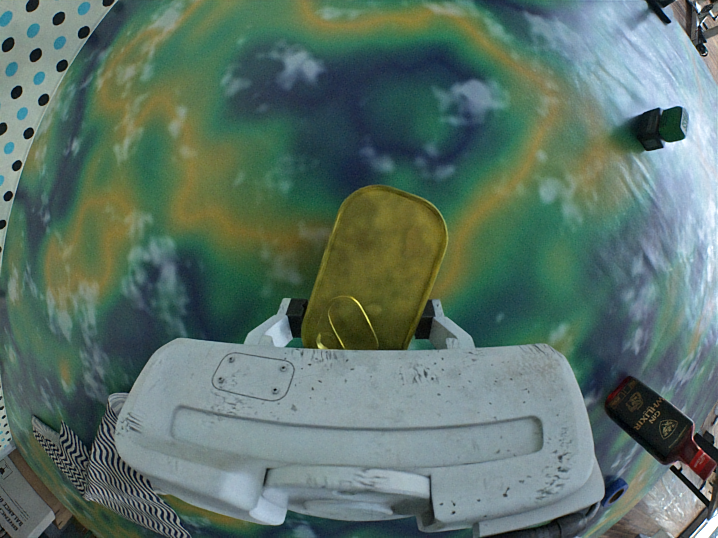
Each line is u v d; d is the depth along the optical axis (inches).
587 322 9.17
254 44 8.05
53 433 11.15
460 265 9.01
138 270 9.40
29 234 9.41
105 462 10.91
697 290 8.73
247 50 8.09
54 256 9.51
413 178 8.66
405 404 3.97
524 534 2.40
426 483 2.90
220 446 3.43
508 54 7.81
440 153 8.51
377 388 4.23
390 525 11.01
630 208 8.42
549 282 8.99
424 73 8.11
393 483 2.66
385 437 3.64
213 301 9.45
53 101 8.27
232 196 8.90
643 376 9.51
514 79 7.97
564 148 8.26
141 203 9.01
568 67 7.70
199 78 8.27
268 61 8.17
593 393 9.65
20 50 4.23
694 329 9.06
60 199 9.07
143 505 11.89
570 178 8.41
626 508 11.48
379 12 7.76
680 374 9.49
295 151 8.64
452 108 8.27
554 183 8.48
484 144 8.41
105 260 9.40
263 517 3.17
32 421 11.08
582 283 8.95
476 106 8.22
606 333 9.22
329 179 8.75
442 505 2.67
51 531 39.00
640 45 6.98
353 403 4.03
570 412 3.42
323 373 4.50
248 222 9.01
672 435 5.34
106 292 9.61
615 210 8.48
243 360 4.69
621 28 6.95
